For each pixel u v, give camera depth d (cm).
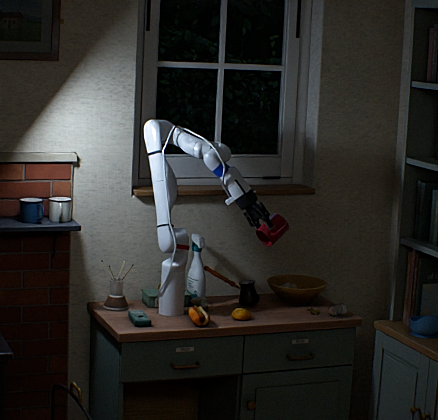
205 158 386.5
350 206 457.2
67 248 413.1
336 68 443.8
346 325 412.2
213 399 427.1
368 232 462.6
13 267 406.7
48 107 403.3
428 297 400.7
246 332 397.1
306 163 454.8
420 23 394.0
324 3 437.1
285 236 448.4
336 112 447.3
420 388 381.4
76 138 409.3
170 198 401.8
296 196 447.1
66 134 407.6
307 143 453.5
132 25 409.6
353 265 462.7
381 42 449.4
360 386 474.9
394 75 454.3
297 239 450.7
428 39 396.4
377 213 462.7
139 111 427.0
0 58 391.6
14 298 408.9
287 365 407.6
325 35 439.5
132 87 413.8
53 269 413.2
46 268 411.5
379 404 410.9
